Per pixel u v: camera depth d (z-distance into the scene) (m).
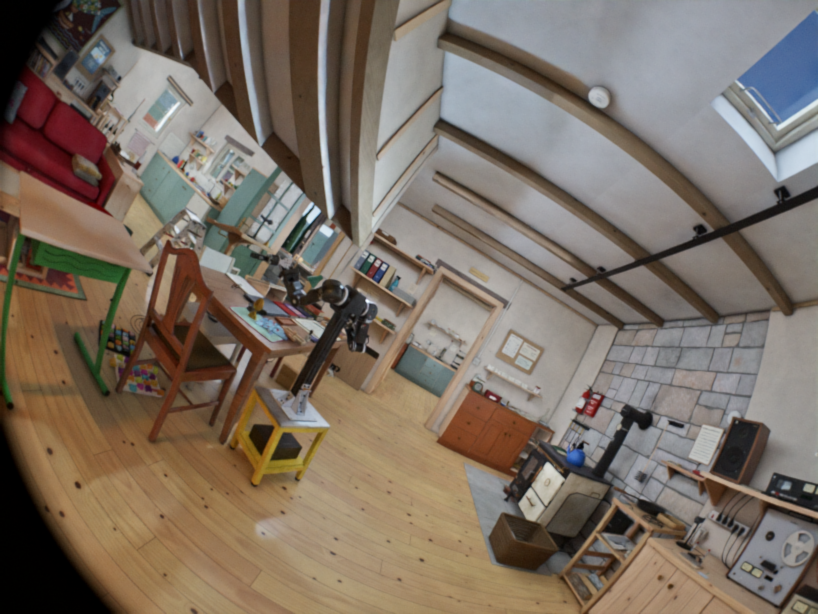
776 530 0.489
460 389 3.868
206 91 3.563
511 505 2.435
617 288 2.823
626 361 3.152
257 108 1.426
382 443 2.493
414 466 2.379
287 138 1.700
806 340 1.067
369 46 0.852
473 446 3.338
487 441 3.375
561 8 0.854
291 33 0.870
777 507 0.656
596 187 1.798
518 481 2.516
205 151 3.920
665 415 2.091
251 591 0.404
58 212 0.280
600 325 4.240
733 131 0.855
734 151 0.927
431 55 1.291
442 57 1.403
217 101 3.990
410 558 1.114
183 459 0.738
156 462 0.581
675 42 0.714
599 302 3.506
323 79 1.072
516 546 1.385
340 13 0.850
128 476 0.390
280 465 1.129
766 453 0.967
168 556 0.273
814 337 1.007
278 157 1.748
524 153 1.903
